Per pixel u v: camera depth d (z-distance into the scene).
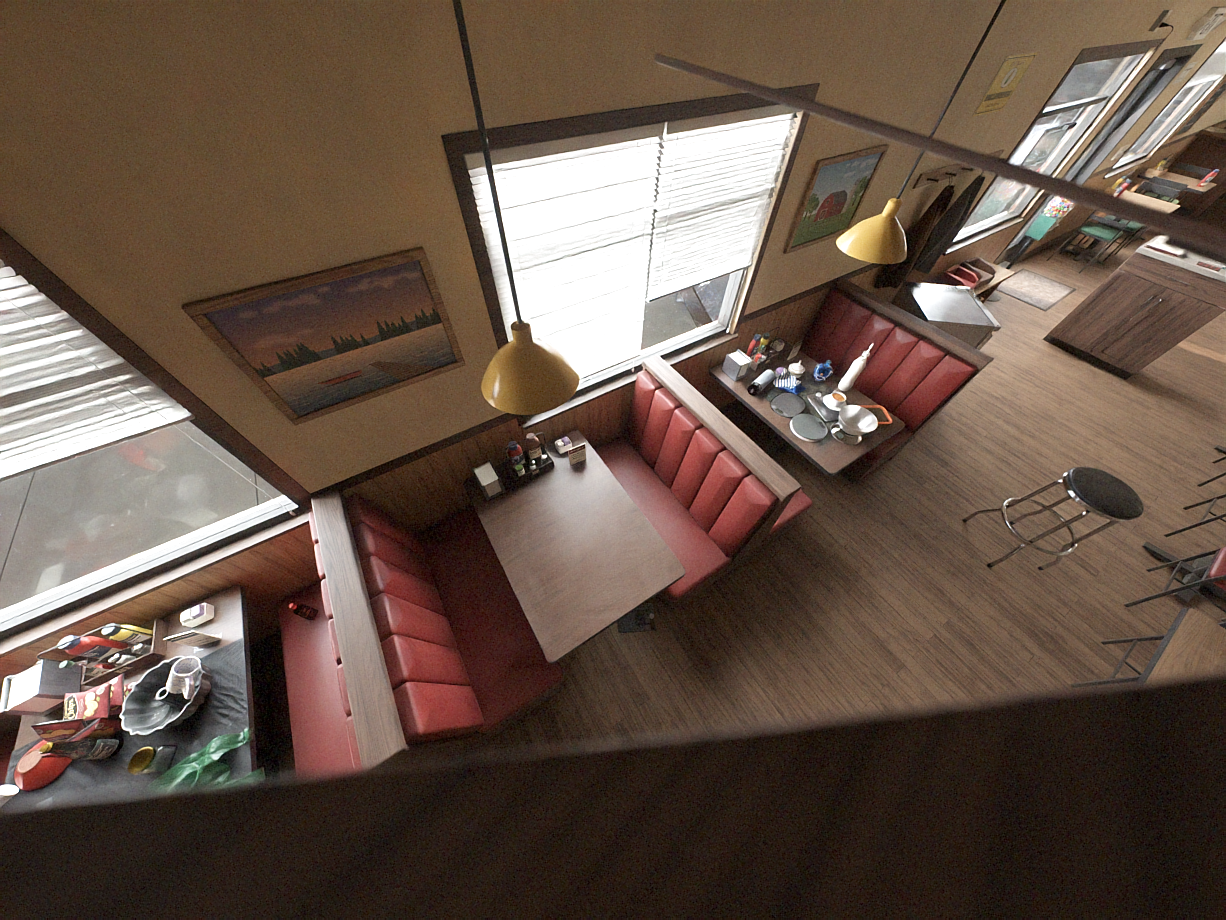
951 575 2.641
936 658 2.325
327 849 0.055
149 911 0.050
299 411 1.438
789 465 3.194
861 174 2.251
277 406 1.373
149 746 1.429
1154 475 3.182
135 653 1.610
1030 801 0.057
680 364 2.615
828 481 3.102
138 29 0.758
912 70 1.927
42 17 0.698
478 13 0.995
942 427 3.477
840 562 2.688
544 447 2.244
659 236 1.808
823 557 2.709
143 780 1.369
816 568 2.659
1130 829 0.055
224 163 0.938
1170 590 2.343
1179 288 3.382
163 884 0.052
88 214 0.879
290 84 0.910
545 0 1.046
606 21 1.147
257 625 2.127
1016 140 2.998
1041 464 3.236
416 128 1.084
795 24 1.455
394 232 1.226
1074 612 2.499
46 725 1.319
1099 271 5.305
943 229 3.157
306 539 1.896
